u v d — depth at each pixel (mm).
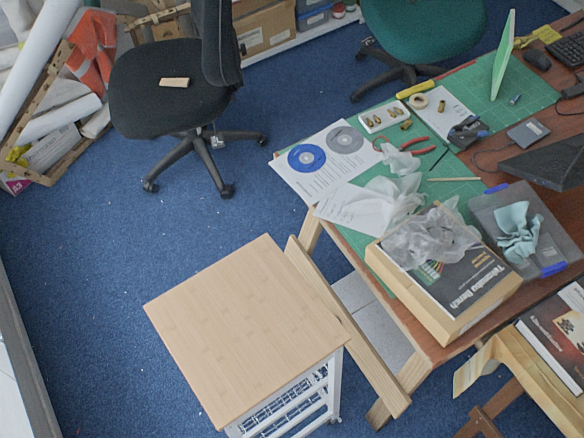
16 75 2328
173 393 2159
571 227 1618
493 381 2137
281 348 1406
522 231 1487
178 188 2698
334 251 2475
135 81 2385
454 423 2059
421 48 2432
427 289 1427
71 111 2685
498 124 1839
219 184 2585
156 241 2538
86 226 2598
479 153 1780
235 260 1549
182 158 2799
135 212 2630
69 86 2661
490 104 1889
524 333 1446
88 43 2539
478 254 1480
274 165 1779
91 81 2727
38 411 2005
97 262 2490
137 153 2828
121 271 2460
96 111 2866
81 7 2520
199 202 2648
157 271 2454
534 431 2033
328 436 2051
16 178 2664
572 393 1370
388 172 1749
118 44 3015
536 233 1499
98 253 2515
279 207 2615
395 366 2168
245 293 1493
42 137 2722
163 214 2618
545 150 1701
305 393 1714
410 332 1464
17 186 2691
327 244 2495
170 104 2297
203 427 2085
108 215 2627
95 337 2296
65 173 2775
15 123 2423
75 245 2543
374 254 1501
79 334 2306
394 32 2441
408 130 1840
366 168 1759
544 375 1399
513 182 1713
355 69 3101
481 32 2494
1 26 2622
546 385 1385
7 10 2441
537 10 3317
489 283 1434
